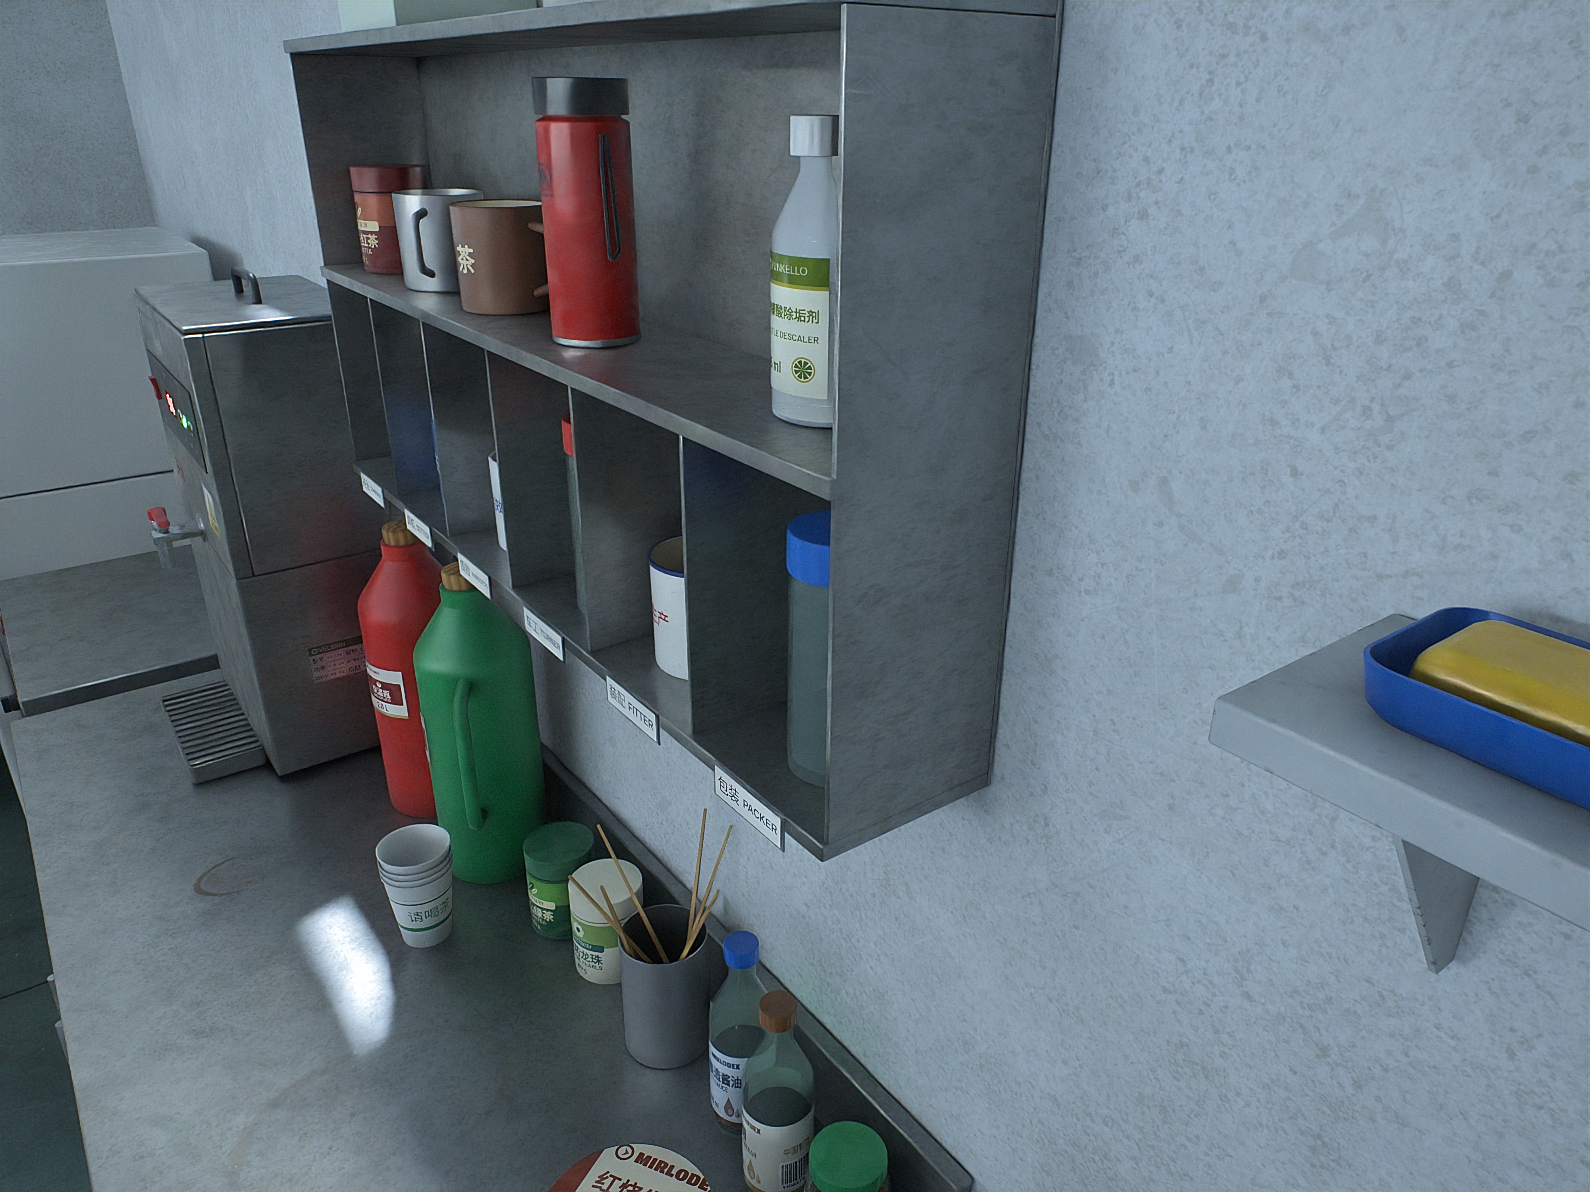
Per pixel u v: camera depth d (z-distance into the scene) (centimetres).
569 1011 113.2
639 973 102.0
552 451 96.4
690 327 88.8
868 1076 94.7
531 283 95.5
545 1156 97.7
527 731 127.0
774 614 76.9
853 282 52.3
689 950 106.7
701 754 74.8
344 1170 96.3
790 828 67.4
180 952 120.5
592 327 83.1
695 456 68.5
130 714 166.4
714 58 77.6
